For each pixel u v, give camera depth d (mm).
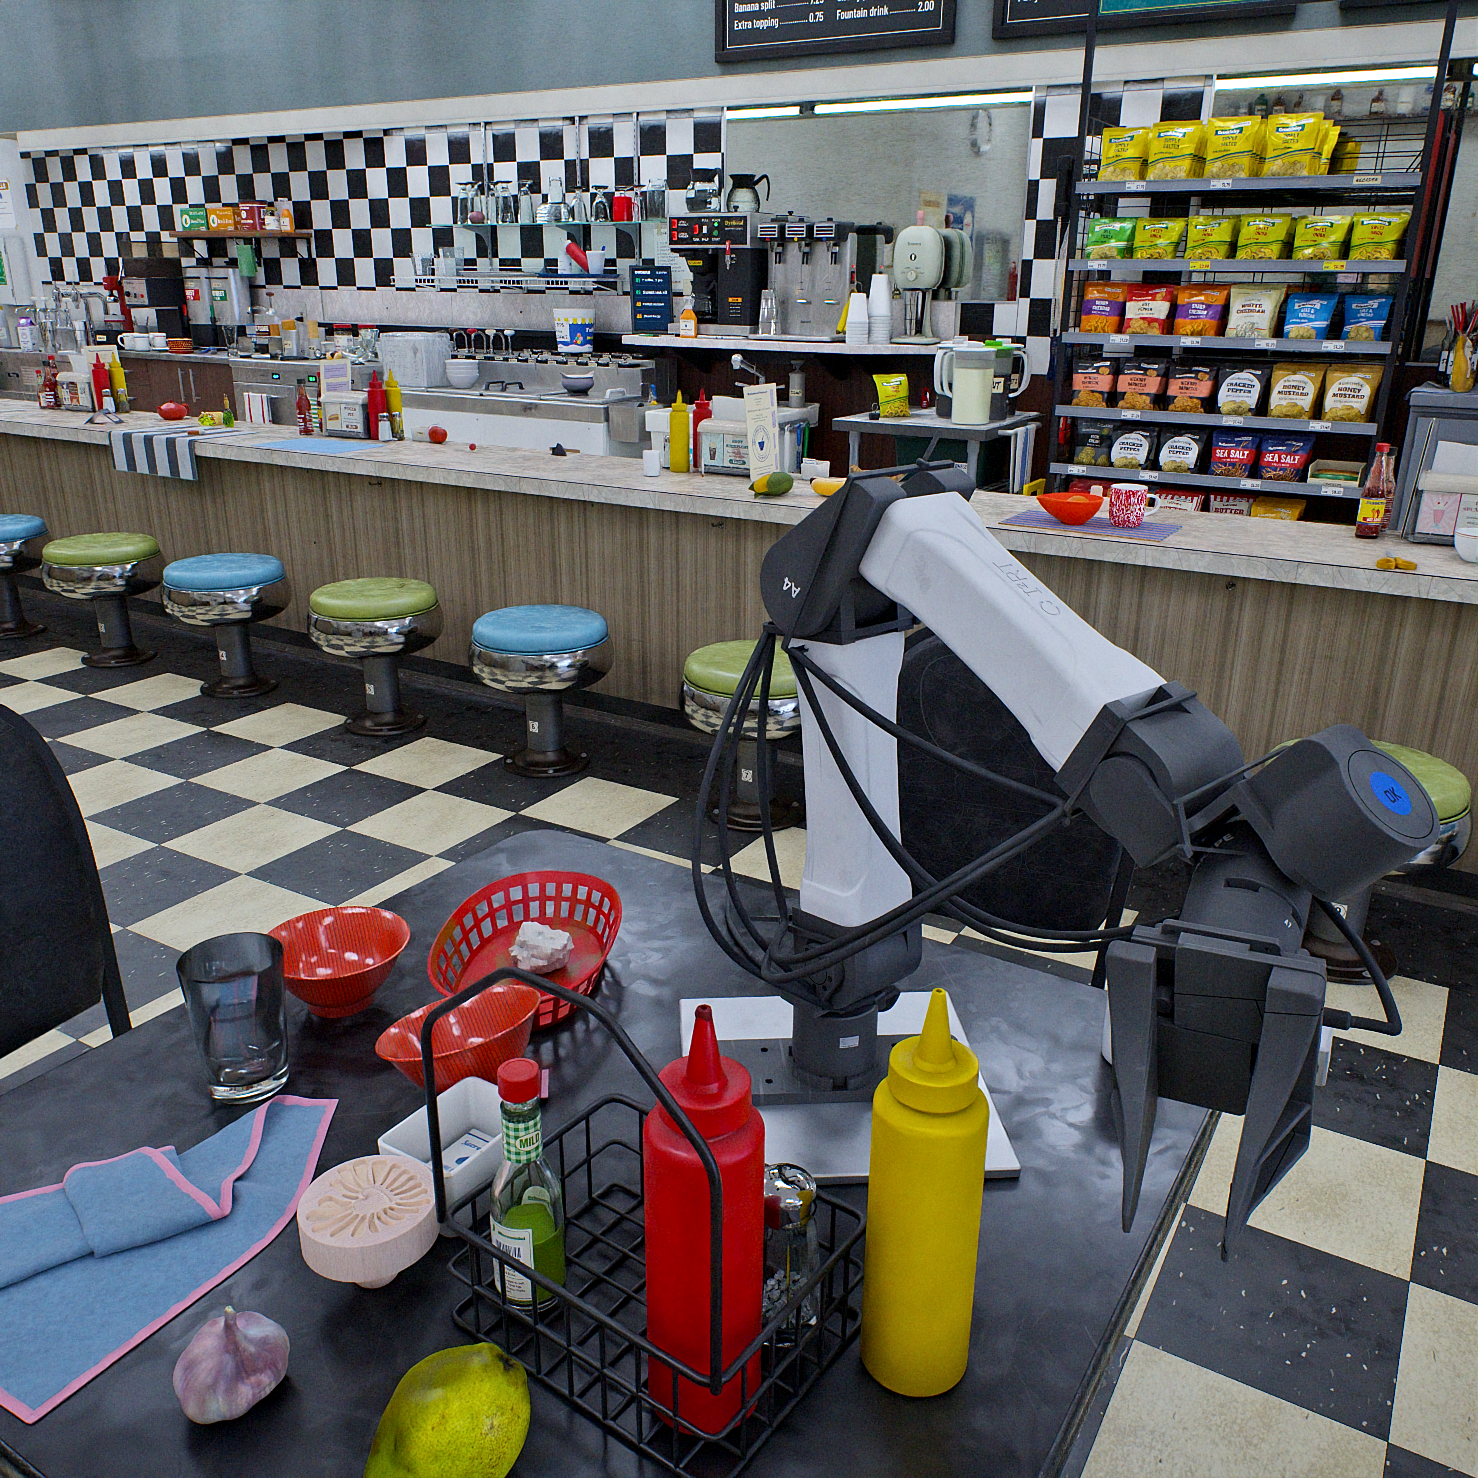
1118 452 4429
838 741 828
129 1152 863
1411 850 567
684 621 3713
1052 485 4557
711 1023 597
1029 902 1600
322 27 5989
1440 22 3827
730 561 3570
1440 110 3920
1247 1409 1571
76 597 4318
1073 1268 777
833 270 5149
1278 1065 535
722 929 1177
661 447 5220
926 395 5281
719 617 3645
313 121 6183
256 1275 766
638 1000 1060
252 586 4012
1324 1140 2065
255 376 6344
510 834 3162
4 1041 1337
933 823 1637
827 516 760
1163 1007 587
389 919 1079
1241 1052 573
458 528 4063
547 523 3869
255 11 6169
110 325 7671
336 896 2839
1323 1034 650
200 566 4056
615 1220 809
